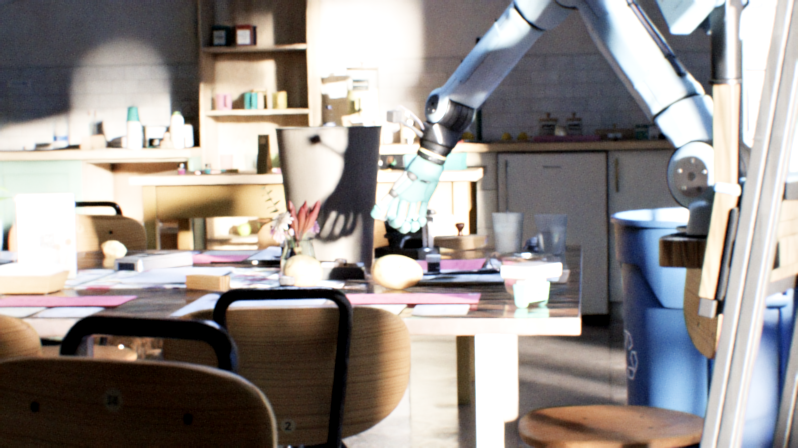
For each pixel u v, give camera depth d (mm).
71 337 1703
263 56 9125
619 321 8459
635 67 2812
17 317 2779
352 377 2587
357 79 8719
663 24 8883
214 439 1558
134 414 1610
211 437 1560
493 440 2973
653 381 4549
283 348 2571
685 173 2734
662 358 4516
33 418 1658
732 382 2475
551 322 2624
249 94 8899
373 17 9061
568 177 8397
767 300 4315
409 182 3148
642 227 4514
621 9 2849
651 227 4487
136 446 1607
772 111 2424
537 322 2626
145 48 9219
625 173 8402
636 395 4627
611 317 8477
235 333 2570
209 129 8980
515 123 9000
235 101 9159
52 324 2719
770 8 5121
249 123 9158
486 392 2969
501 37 3009
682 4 2459
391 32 9055
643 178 8393
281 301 2888
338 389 2529
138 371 1610
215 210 6262
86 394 1636
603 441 3274
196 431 1571
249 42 8860
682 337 4469
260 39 9121
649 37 2823
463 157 6323
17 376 1667
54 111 9294
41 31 9282
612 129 8693
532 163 8413
